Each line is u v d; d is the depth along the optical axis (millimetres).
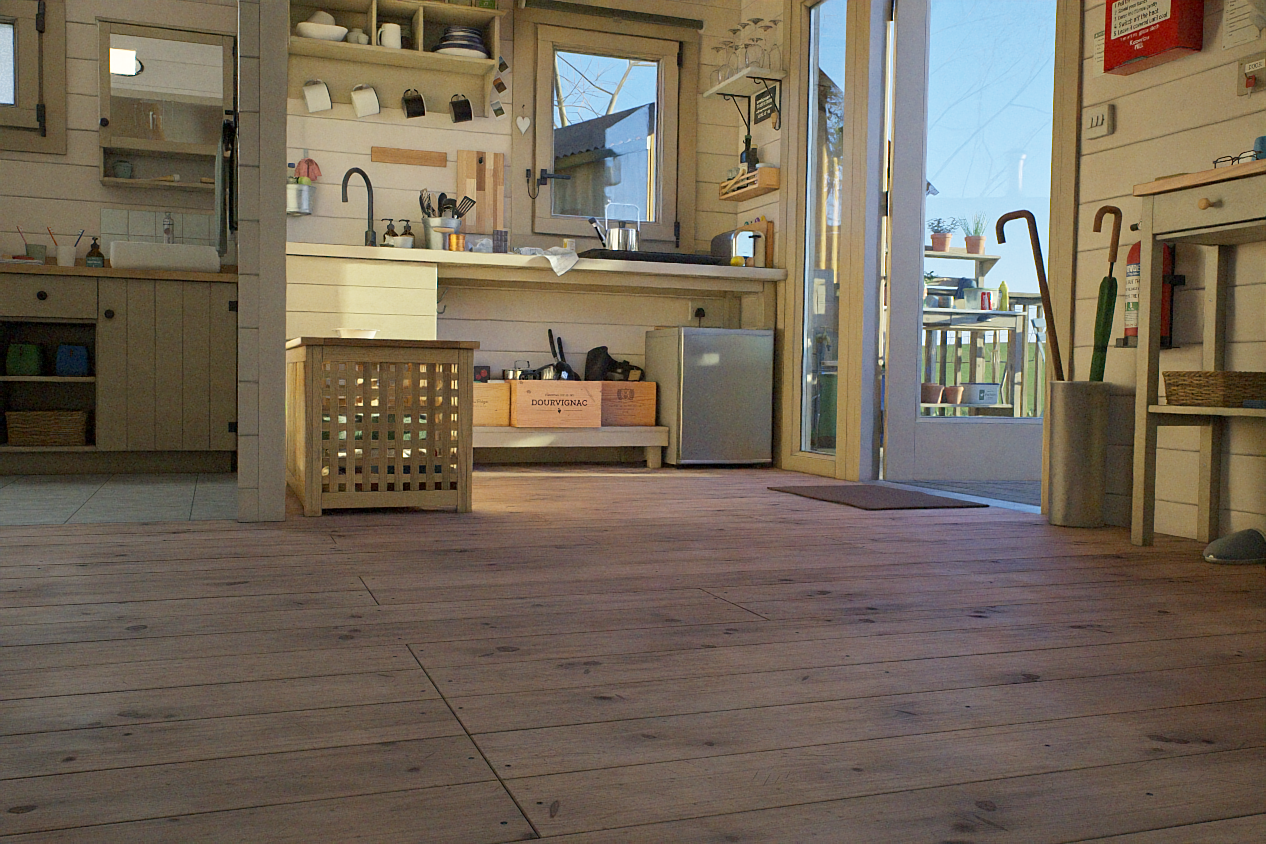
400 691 1436
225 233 4077
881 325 4565
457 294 5189
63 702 1370
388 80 5031
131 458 4418
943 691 1480
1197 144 3006
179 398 4404
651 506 3564
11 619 1820
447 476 3302
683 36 5500
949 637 1793
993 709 1403
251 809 1042
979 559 2596
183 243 4773
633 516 3297
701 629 1820
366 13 4984
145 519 3062
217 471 4528
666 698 1424
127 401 4342
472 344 3292
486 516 3243
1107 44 3192
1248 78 2817
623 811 1051
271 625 1801
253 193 3014
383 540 2746
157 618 1840
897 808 1070
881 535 2977
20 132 4542
